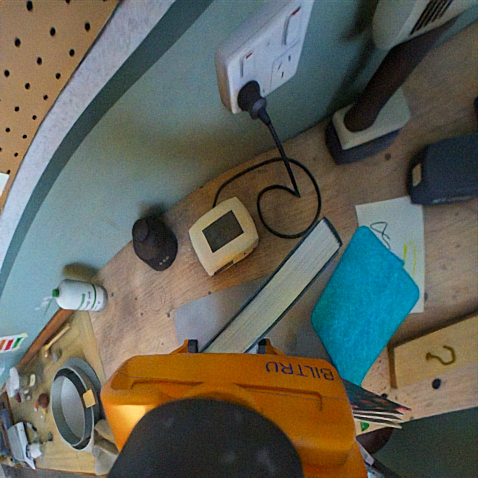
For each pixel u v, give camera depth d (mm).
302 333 218
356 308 110
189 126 149
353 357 132
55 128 135
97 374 687
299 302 209
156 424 63
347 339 136
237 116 107
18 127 104
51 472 3144
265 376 90
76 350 740
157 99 112
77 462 903
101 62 66
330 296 151
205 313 360
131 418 123
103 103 116
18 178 185
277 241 210
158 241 326
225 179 237
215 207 251
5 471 4537
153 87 96
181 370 133
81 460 875
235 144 159
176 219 347
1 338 658
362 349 114
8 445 1524
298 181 126
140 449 59
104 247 443
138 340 499
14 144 122
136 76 83
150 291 442
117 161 216
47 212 275
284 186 147
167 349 447
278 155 131
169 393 125
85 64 66
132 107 125
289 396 74
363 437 253
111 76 82
